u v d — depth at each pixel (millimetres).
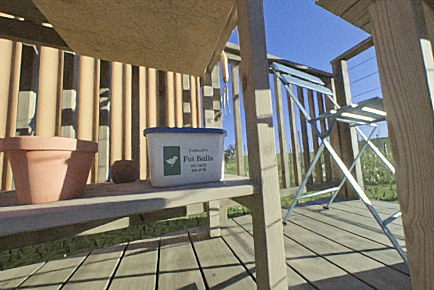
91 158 267
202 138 332
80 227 501
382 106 472
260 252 280
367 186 1526
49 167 212
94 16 374
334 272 392
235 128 803
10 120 1139
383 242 510
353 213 780
